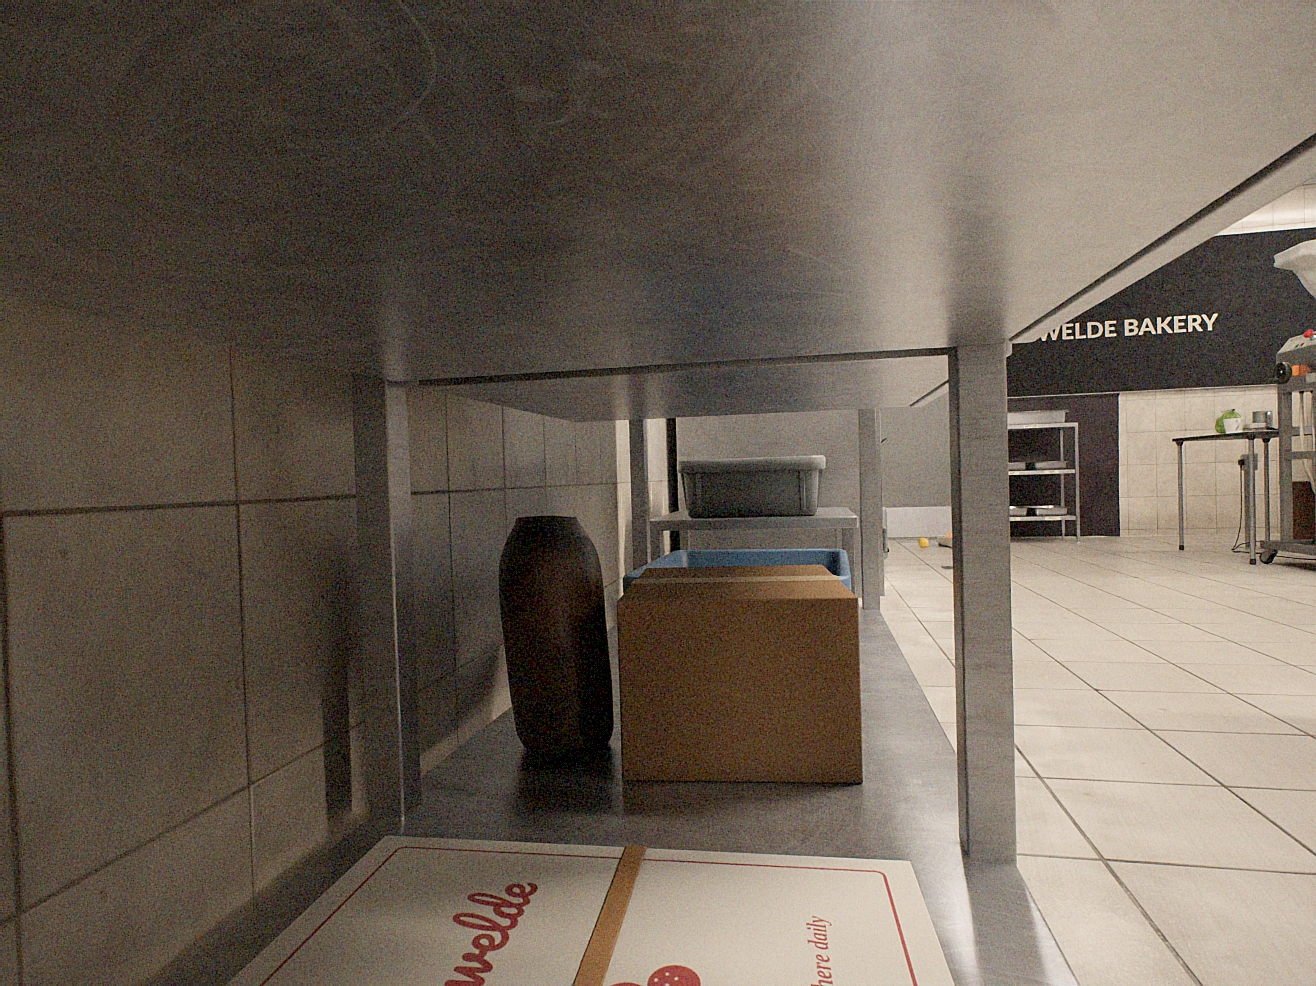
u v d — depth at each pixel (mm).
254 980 423
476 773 861
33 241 300
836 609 796
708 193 272
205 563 627
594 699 900
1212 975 834
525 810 760
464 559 1098
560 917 475
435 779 847
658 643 816
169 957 582
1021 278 408
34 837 484
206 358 634
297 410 745
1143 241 347
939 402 6180
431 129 216
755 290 416
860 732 797
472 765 886
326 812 773
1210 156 253
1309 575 3662
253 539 682
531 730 894
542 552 883
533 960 433
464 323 478
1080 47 184
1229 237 5701
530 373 757
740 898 490
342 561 811
